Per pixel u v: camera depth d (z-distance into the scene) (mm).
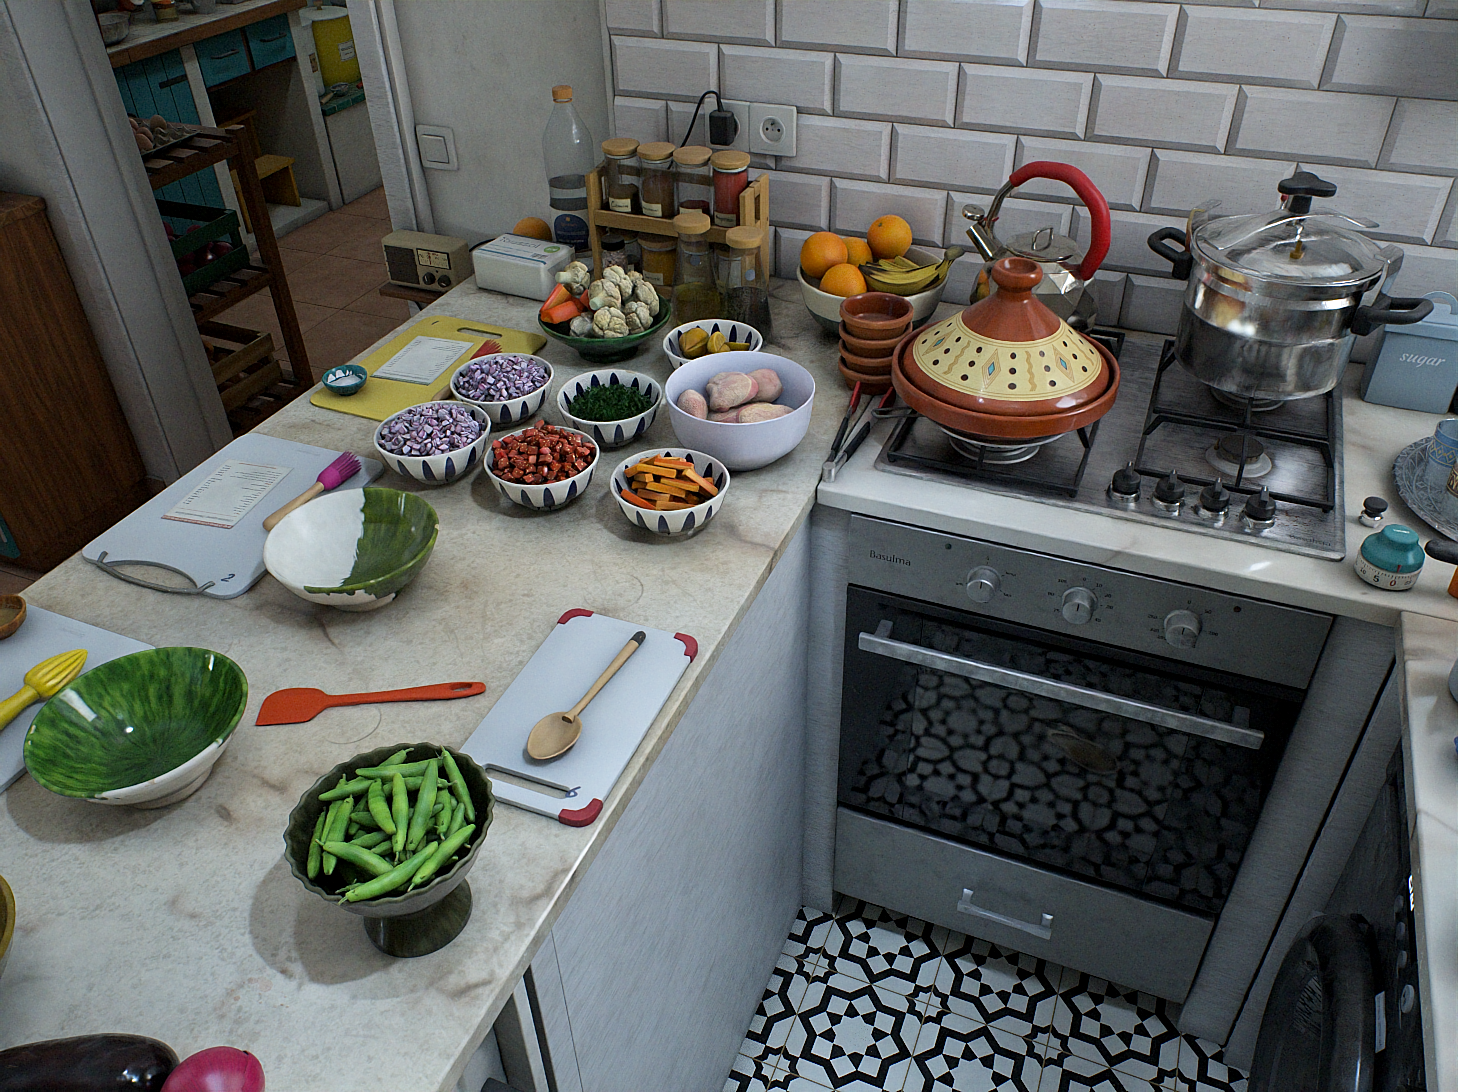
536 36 2033
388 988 946
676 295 1878
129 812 1104
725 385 1565
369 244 4741
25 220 2702
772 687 1588
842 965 2013
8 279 2694
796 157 1936
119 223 2788
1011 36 1699
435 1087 879
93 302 2869
